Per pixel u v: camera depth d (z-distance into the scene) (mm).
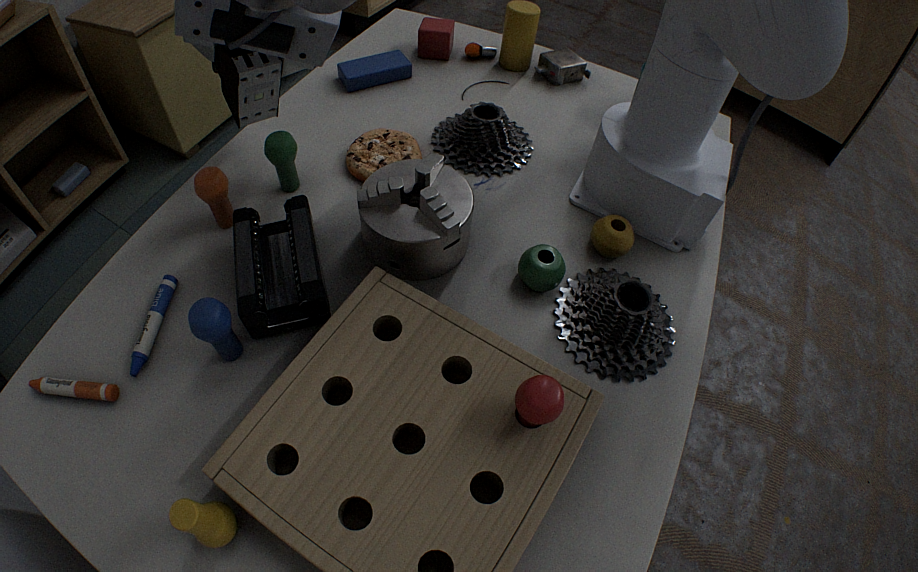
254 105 442
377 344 357
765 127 1440
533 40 586
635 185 428
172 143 1188
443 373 373
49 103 927
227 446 310
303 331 397
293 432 318
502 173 501
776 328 991
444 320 370
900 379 912
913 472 777
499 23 1701
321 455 310
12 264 950
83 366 369
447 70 616
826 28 195
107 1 993
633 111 413
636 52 1644
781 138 1414
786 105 1313
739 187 1250
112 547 290
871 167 1388
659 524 315
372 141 506
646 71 379
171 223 459
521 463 311
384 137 510
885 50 971
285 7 315
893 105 1726
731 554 725
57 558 395
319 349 354
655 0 1978
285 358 383
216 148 1259
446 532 286
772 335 981
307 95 579
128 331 390
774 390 905
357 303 376
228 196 480
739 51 242
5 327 927
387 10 1671
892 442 823
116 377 365
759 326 993
